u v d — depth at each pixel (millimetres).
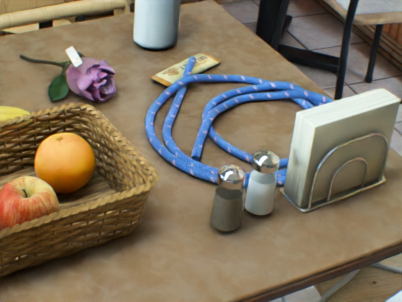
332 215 1118
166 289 983
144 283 988
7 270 973
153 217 1087
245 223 1091
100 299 961
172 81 1342
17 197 986
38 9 1597
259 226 1089
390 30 3069
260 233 1078
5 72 1348
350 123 1086
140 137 1229
